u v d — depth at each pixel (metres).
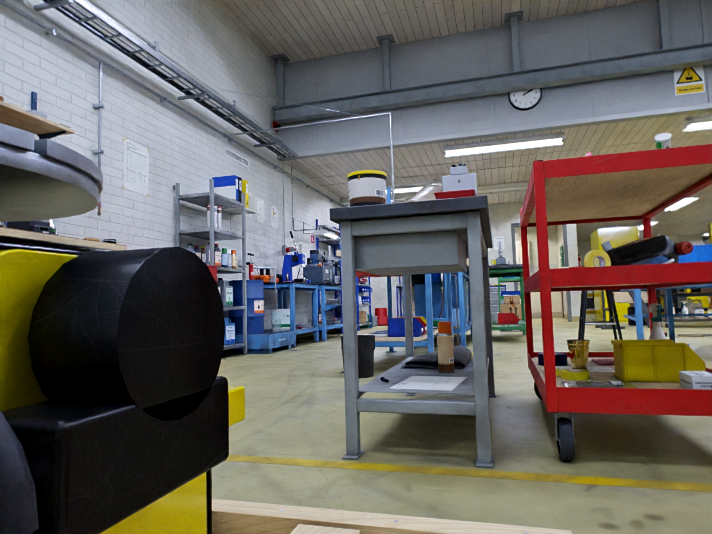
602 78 5.945
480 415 1.492
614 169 1.467
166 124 4.769
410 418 2.103
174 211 4.823
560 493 1.246
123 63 4.246
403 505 1.200
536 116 6.234
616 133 6.547
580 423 1.937
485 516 1.125
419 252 1.624
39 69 3.448
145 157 4.456
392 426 1.975
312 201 8.489
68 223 3.620
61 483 0.259
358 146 6.840
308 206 8.295
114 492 0.292
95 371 0.306
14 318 0.331
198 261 0.385
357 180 1.634
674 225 15.299
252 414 2.272
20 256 0.337
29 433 0.265
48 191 0.468
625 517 1.100
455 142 6.726
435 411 1.534
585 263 1.545
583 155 7.513
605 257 1.551
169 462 0.340
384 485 1.336
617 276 1.446
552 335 1.484
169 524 0.471
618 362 1.750
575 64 5.956
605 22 6.080
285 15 6.057
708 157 1.402
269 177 6.905
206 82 5.314
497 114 6.367
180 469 0.351
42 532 0.259
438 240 1.610
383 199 1.651
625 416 2.029
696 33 5.800
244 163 6.222
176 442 0.348
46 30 3.456
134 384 0.312
